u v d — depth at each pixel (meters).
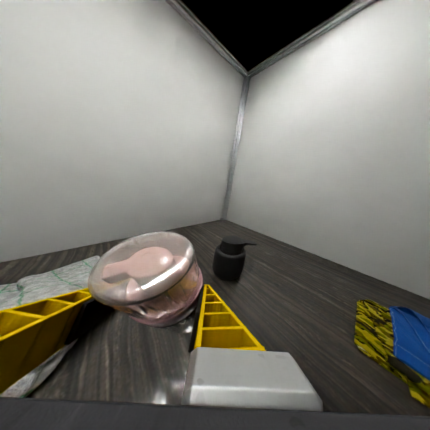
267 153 0.562
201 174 0.610
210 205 0.727
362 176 0.370
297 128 0.464
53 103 0.288
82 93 0.307
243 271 0.368
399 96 0.304
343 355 0.199
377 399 0.159
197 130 0.517
